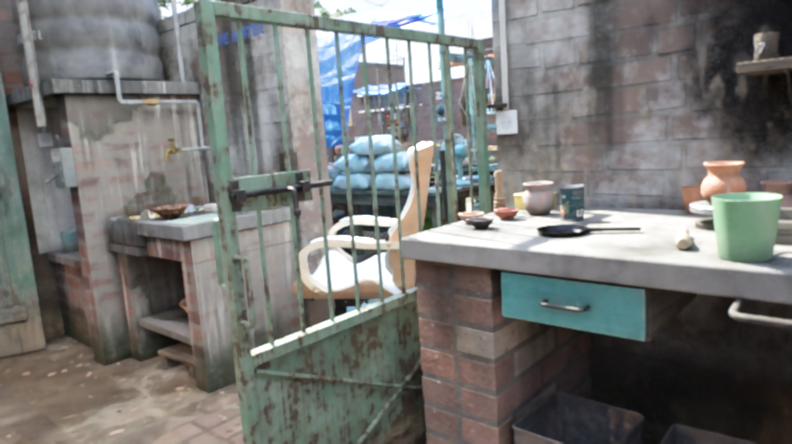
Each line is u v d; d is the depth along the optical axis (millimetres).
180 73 3304
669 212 1688
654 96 1745
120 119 3090
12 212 3263
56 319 3640
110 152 3058
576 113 1914
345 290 2414
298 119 2934
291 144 2920
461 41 1949
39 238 3545
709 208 1365
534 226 1610
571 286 1278
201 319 2603
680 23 1671
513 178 2109
